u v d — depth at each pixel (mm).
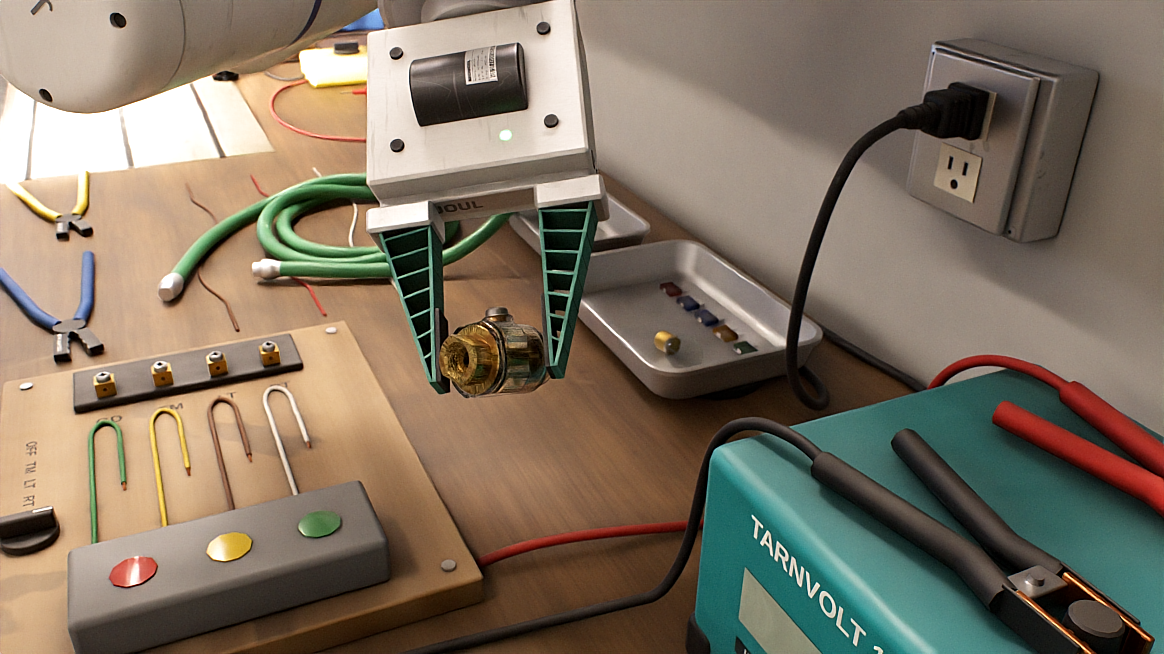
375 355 762
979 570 344
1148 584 360
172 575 476
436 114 413
